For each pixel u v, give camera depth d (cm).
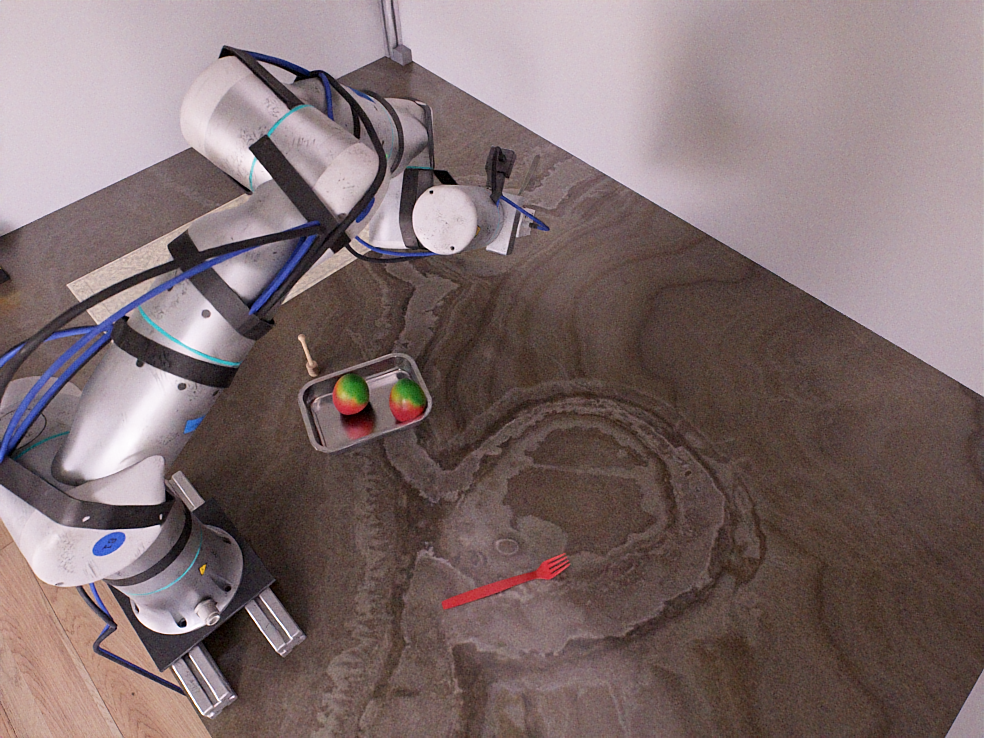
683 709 89.7
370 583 100.4
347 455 113.5
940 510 106.4
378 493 109.2
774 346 126.7
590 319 131.2
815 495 108.2
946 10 90.7
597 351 126.4
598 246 143.6
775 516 106.1
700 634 95.4
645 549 103.1
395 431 115.0
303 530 105.5
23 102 135.5
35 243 146.0
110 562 63.3
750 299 133.9
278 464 112.6
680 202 146.0
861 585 99.4
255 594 94.9
